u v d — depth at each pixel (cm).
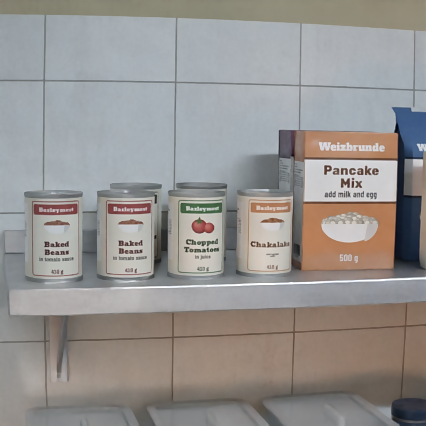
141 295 111.6
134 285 111.9
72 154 137.6
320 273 122.5
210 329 145.4
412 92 149.1
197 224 115.8
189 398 145.9
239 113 142.8
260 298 115.1
